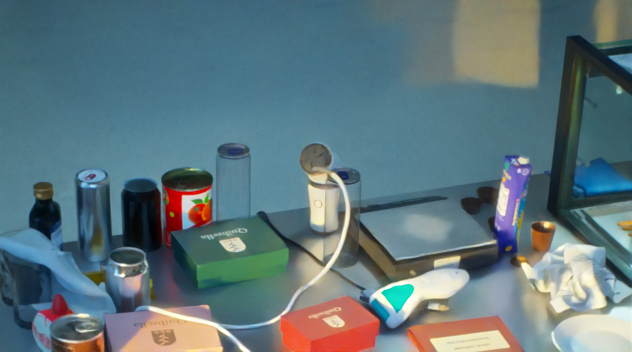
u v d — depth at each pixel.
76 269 2.478
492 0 3.854
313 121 3.861
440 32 3.852
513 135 4.073
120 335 2.400
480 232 2.689
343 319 2.450
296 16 3.705
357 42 3.792
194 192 2.659
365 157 3.961
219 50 3.685
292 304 2.570
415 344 2.479
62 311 2.401
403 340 2.493
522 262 2.690
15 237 2.490
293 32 3.724
